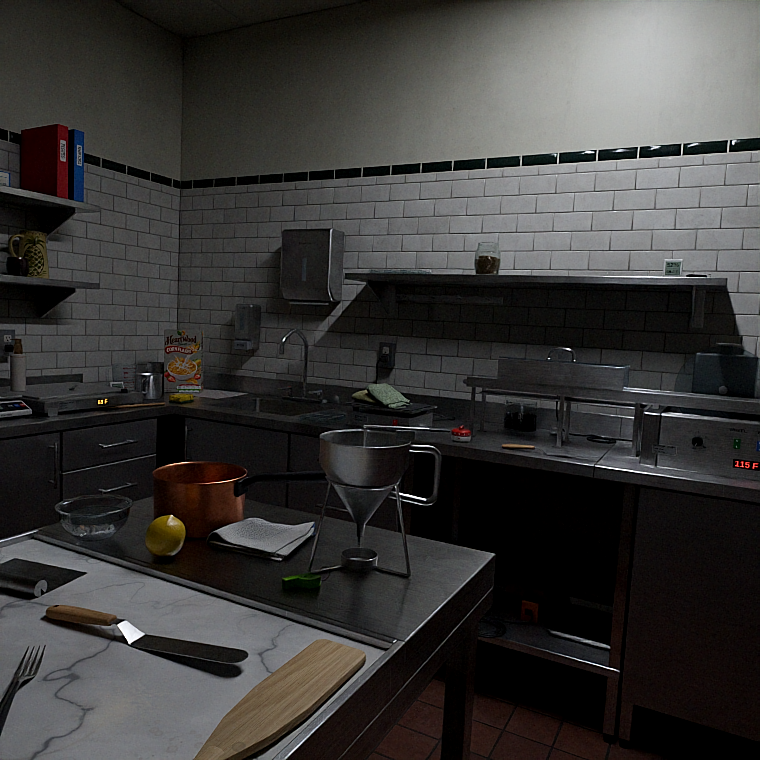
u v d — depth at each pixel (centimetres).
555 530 271.9
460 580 104.4
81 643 81.2
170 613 90.5
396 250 299.2
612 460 209.1
